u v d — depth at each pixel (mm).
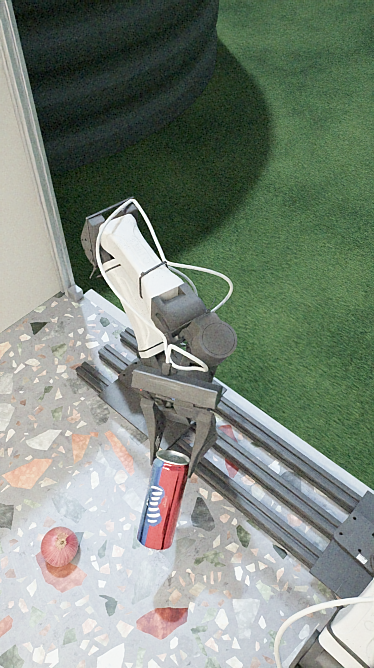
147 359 1028
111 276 1018
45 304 1369
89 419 1159
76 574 960
